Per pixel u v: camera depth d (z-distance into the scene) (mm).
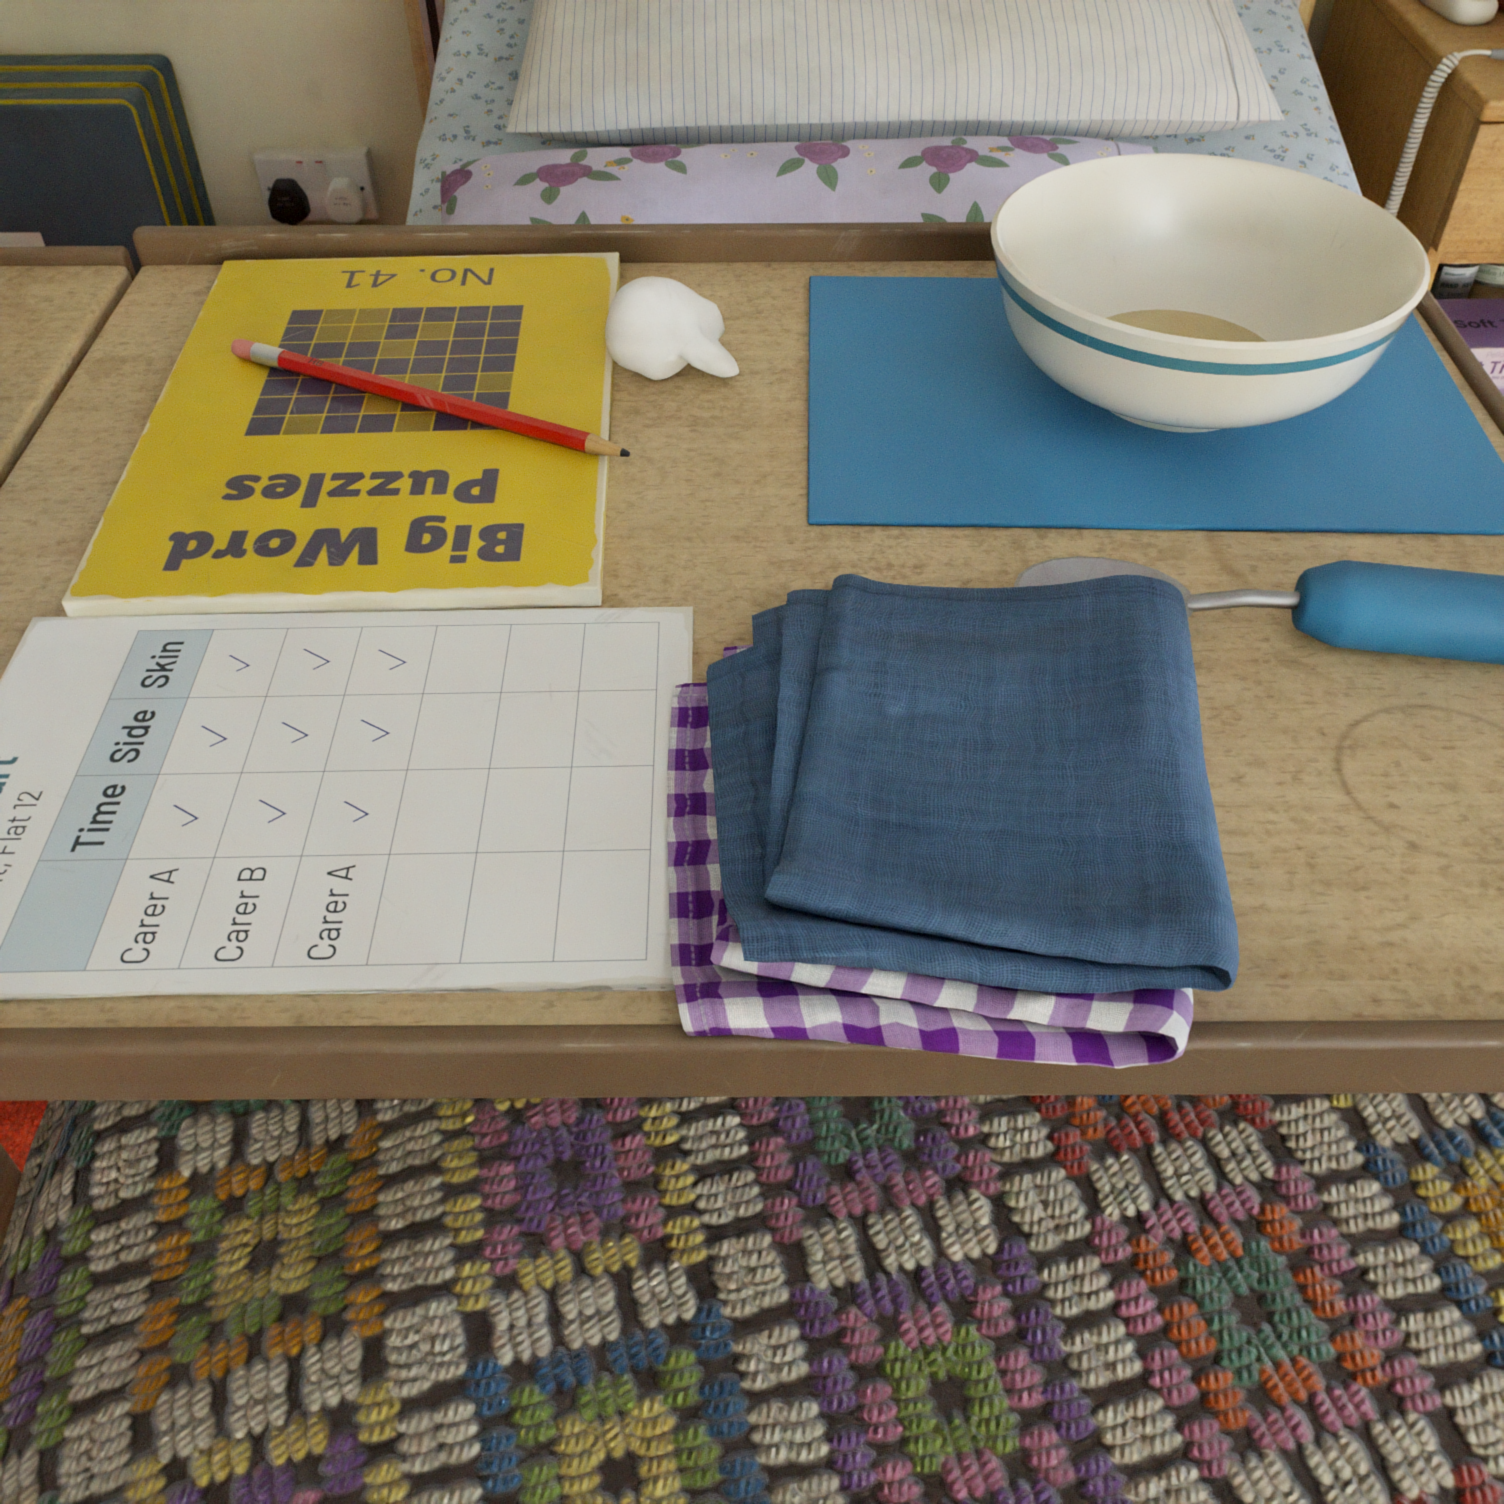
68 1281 538
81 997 355
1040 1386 484
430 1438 471
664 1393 482
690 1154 545
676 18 1270
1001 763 387
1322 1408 478
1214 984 331
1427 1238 519
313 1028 345
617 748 414
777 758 386
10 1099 355
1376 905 375
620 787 403
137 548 473
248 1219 541
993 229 518
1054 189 554
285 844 388
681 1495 460
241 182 1892
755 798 384
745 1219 526
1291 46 1423
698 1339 495
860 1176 538
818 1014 334
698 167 1188
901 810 375
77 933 367
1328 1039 341
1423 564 478
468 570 464
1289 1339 494
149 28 1758
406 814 396
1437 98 1462
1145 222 574
